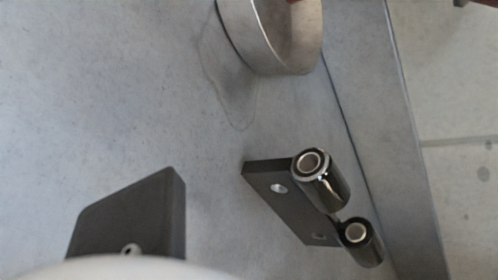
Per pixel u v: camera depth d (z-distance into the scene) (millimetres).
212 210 218
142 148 179
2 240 125
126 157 171
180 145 201
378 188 472
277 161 234
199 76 219
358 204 442
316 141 355
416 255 522
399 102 388
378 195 479
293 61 309
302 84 340
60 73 148
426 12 338
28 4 140
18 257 129
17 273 128
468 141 404
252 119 263
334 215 272
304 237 300
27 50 138
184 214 61
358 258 271
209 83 227
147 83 185
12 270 127
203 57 224
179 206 60
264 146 274
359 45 366
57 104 146
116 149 166
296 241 302
